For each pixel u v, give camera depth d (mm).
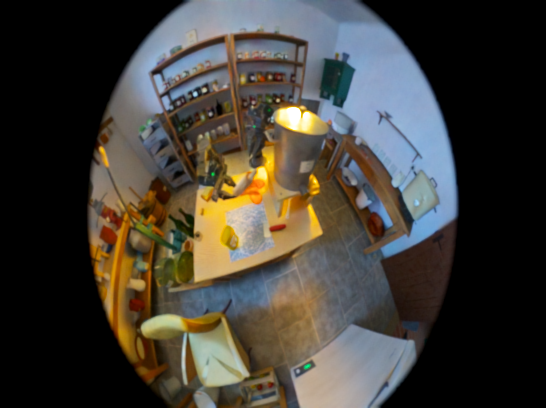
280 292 1052
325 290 1045
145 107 589
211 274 435
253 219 575
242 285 1068
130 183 780
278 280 1111
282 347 773
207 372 359
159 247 1126
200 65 645
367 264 1138
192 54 564
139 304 450
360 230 1389
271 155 1078
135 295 534
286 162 365
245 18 469
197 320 398
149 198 931
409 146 525
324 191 1707
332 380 330
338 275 1113
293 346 774
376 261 1141
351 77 915
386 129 781
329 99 1581
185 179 1558
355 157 1112
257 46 820
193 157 1685
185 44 415
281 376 603
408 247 702
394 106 539
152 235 445
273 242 523
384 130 817
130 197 783
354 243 1295
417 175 416
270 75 1057
